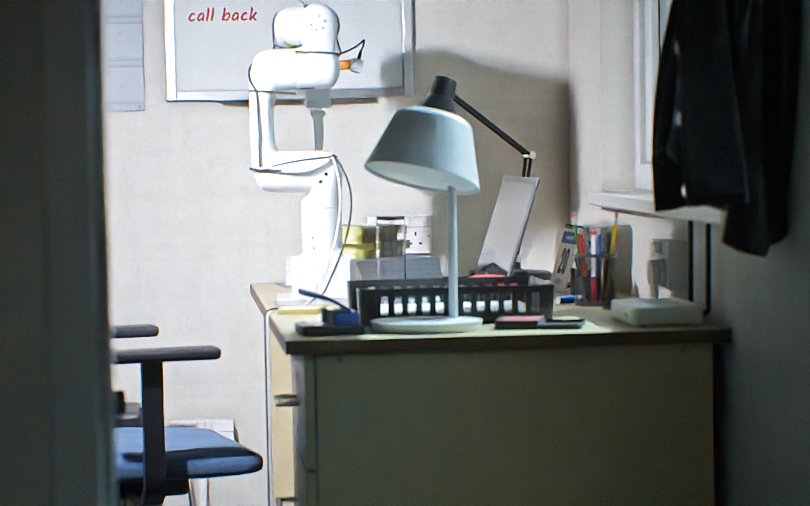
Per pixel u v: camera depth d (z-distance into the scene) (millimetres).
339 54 4639
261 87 4609
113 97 5307
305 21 4618
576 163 5334
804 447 3488
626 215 4776
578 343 3885
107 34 5295
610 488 3918
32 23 2140
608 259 4480
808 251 3439
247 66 5330
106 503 2222
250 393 5396
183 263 5360
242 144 5354
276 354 5310
